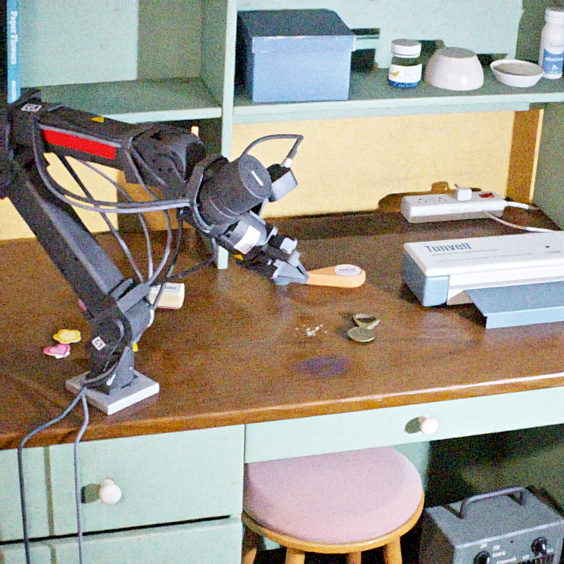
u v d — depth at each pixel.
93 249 1.891
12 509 1.922
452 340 2.177
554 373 2.111
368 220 2.545
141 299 1.914
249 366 2.063
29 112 1.805
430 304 2.258
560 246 2.344
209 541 2.057
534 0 2.476
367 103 2.287
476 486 2.909
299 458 2.361
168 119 2.188
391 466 2.368
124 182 2.423
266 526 2.252
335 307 2.244
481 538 2.449
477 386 2.071
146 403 1.953
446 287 2.253
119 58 2.279
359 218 2.550
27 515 1.935
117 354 1.920
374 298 2.281
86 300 1.892
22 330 2.104
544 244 2.346
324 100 2.270
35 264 2.300
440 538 2.471
